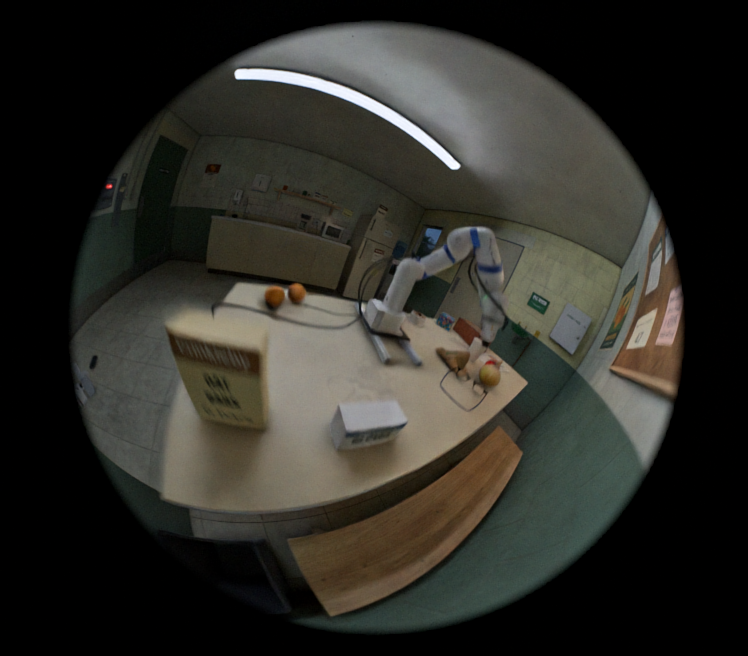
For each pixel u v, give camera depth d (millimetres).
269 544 259
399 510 350
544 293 1533
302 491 161
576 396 671
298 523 414
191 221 1586
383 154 1673
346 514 535
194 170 1076
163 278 1222
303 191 2235
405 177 2208
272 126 1074
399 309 648
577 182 430
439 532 284
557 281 1375
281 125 1083
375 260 2956
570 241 1147
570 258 1188
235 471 137
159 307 906
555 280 1397
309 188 2333
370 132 1207
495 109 357
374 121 985
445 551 215
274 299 509
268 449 192
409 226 3531
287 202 2319
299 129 1226
